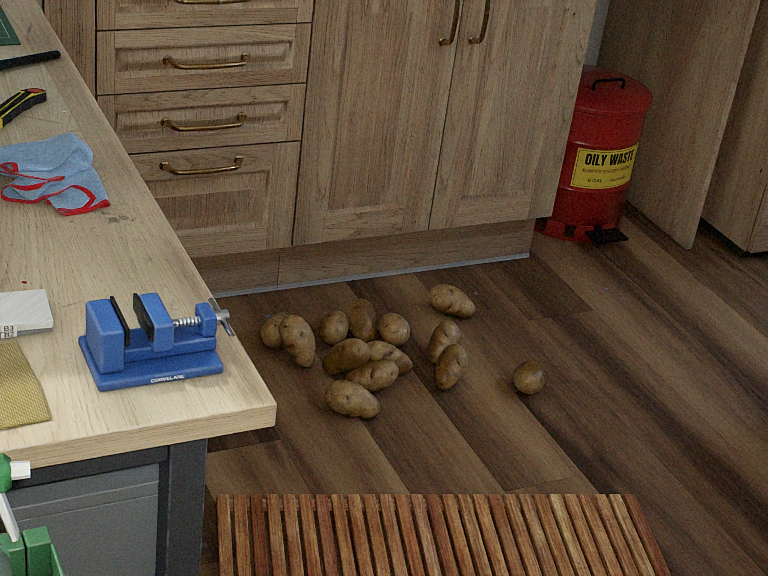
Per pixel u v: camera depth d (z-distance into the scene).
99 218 1.565
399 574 2.211
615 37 3.583
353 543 2.295
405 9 2.678
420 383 2.743
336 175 2.828
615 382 2.836
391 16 2.671
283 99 2.665
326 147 2.771
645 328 3.047
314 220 2.858
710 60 3.232
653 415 2.746
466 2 2.728
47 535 1.092
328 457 2.493
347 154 2.807
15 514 1.321
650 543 2.358
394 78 2.753
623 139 3.254
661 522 2.447
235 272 2.922
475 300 3.064
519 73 2.885
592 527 2.378
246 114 2.649
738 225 3.393
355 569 2.240
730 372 2.927
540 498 2.430
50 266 1.458
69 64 1.956
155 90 2.534
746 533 2.450
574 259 3.296
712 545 2.408
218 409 1.269
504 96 2.901
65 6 2.370
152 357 1.305
